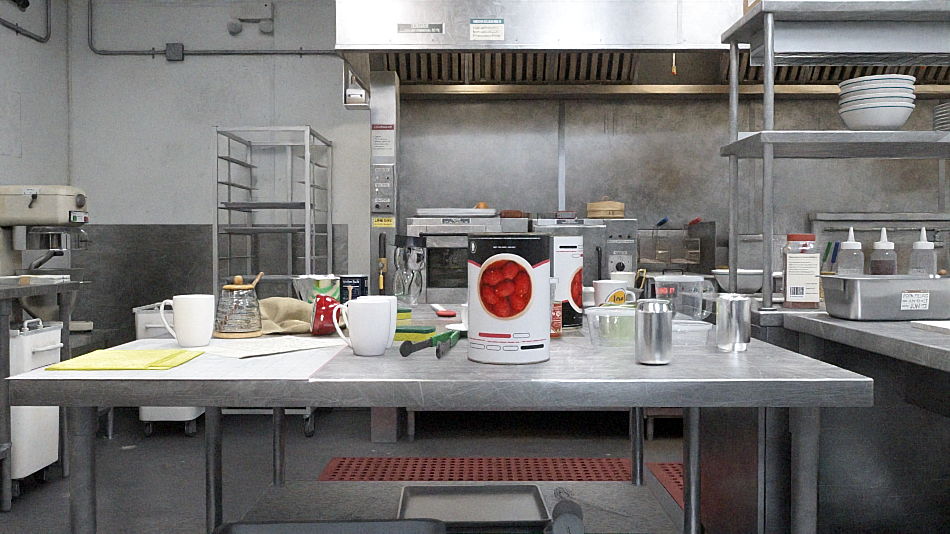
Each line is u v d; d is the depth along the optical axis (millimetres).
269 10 4768
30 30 4432
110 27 4843
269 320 1875
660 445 4025
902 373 1968
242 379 1217
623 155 4842
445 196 4851
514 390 1214
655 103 4836
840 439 1972
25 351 3117
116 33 4843
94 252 4866
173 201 4861
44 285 3226
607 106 4837
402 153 4847
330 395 1215
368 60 4573
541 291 1379
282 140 4852
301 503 2433
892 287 1701
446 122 4842
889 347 1444
